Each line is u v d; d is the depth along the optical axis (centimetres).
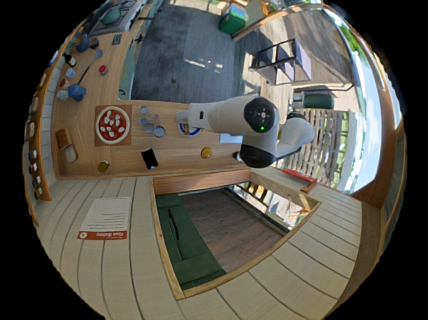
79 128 53.6
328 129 224.2
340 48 116.5
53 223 15.5
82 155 57.7
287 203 453.9
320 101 235.3
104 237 26.4
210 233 130.2
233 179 106.6
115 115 65.4
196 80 170.4
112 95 61.7
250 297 17.0
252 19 118.2
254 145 29.1
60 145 39.0
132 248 27.0
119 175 73.0
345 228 32.8
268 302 14.6
